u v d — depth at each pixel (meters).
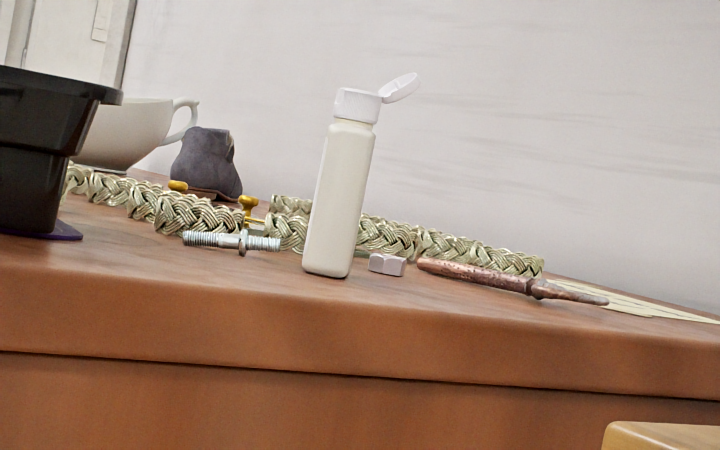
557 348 0.564
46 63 2.755
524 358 0.553
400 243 0.791
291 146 1.414
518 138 1.083
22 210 0.505
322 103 1.369
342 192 0.582
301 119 1.403
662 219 0.932
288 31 1.456
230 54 1.575
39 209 0.508
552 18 1.067
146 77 1.792
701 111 0.914
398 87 0.609
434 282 0.676
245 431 0.489
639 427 0.321
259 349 0.475
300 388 0.500
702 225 0.899
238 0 1.576
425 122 1.202
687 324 0.714
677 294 0.910
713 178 0.896
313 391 0.504
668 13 0.955
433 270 0.729
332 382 0.509
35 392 0.437
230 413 0.483
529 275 0.783
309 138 1.382
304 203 1.065
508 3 1.120
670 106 0.940
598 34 1.017
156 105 1.366
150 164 1.738
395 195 1.228
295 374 0.498
